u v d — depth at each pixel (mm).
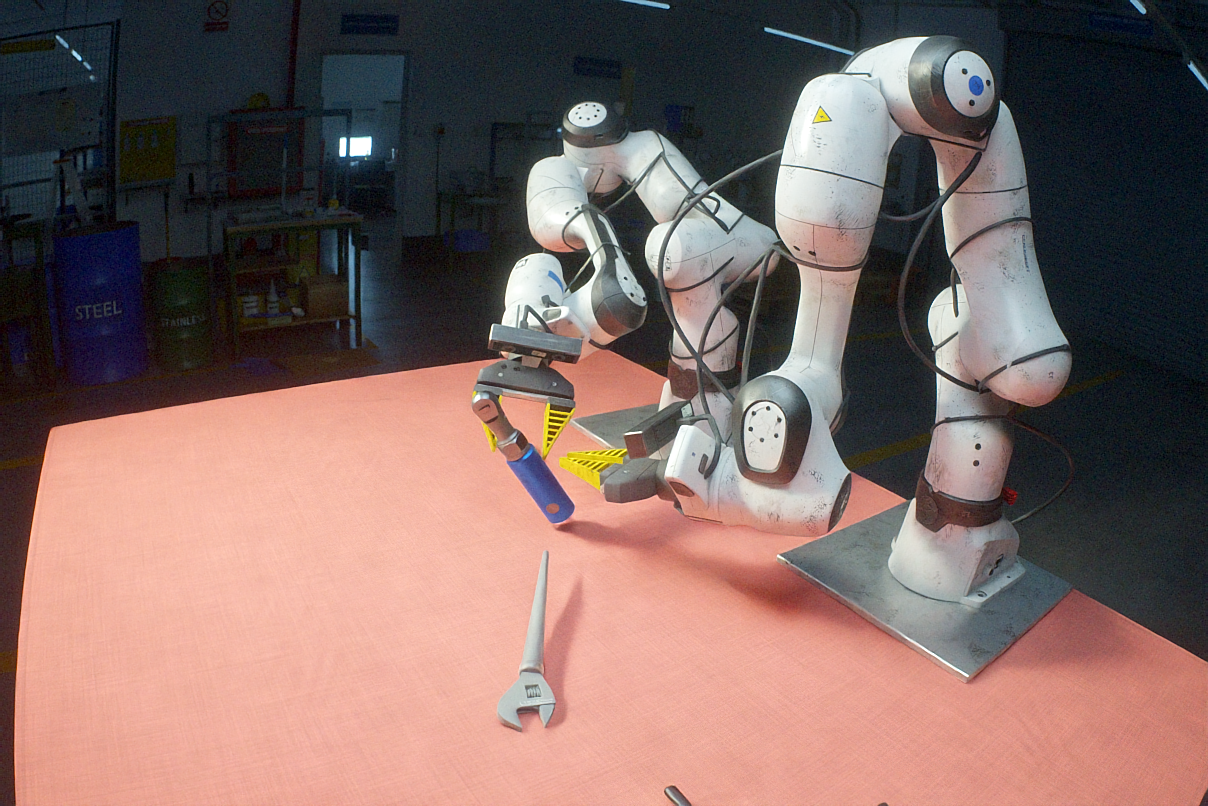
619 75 7653
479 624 838
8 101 4715
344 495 1089
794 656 815
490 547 995
